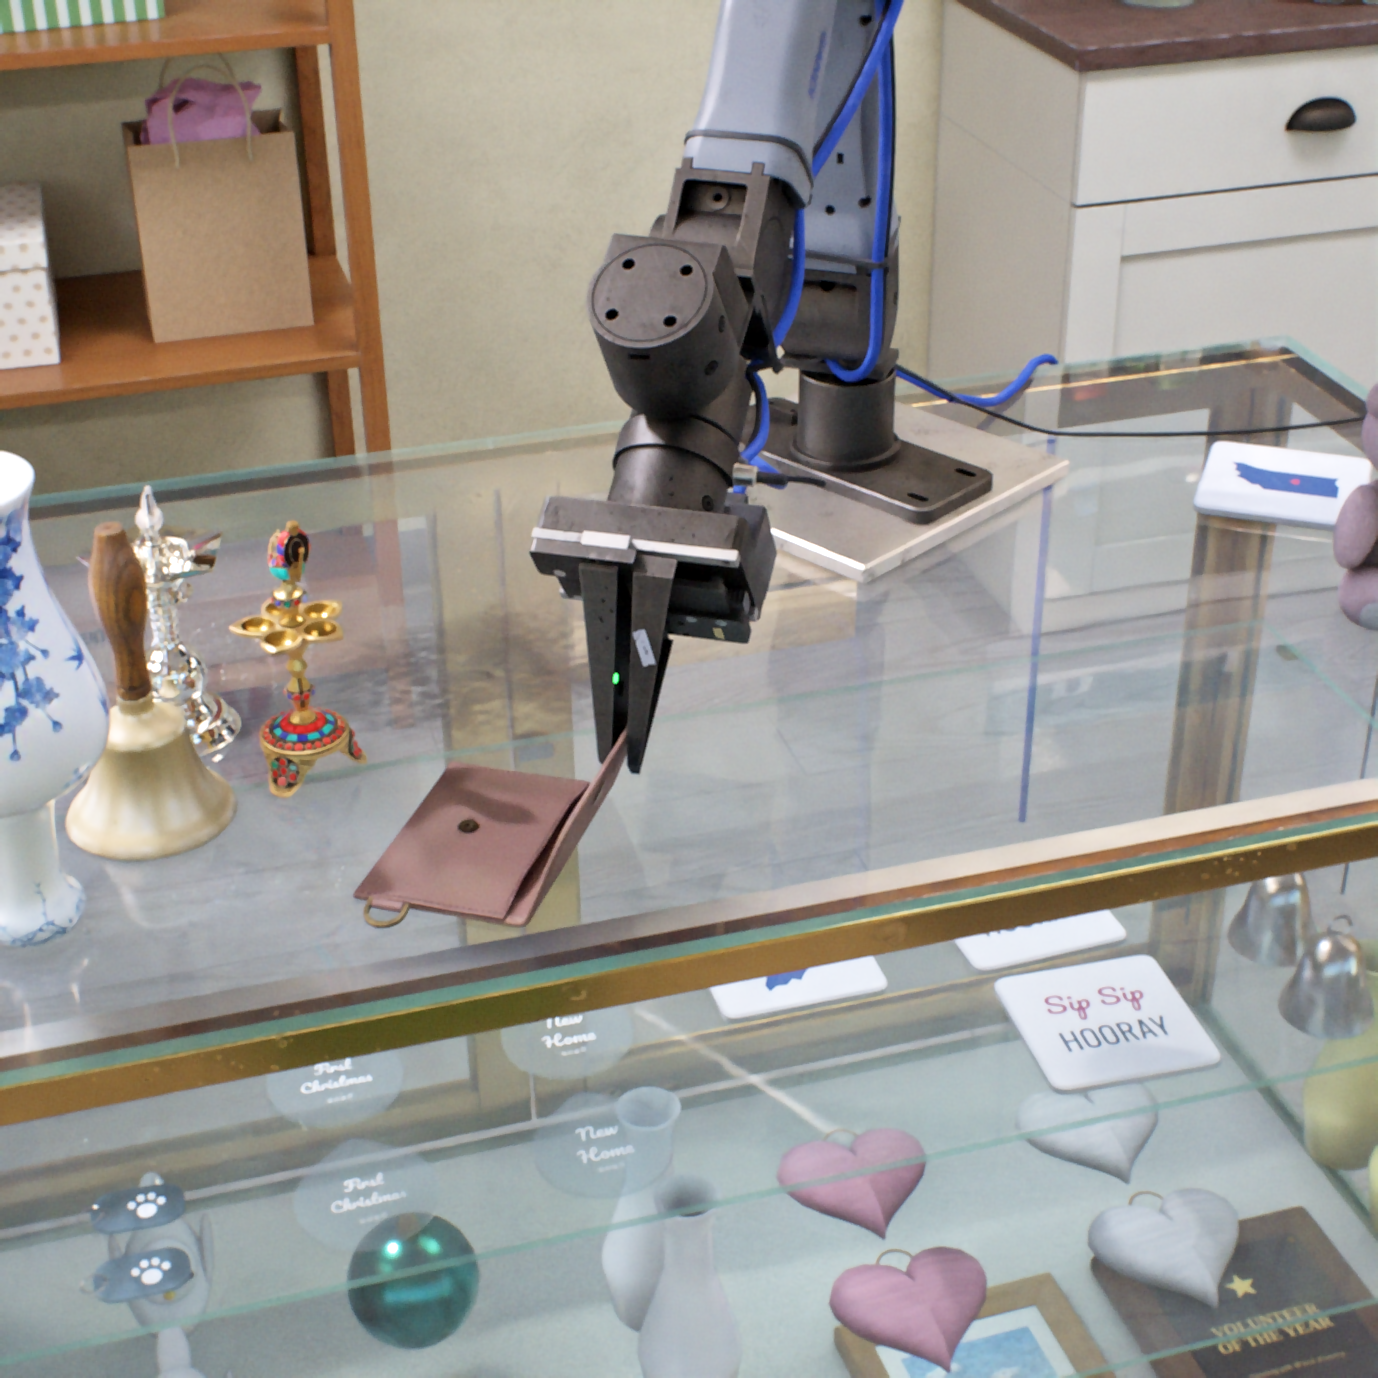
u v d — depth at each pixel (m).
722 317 1.024
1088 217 2.879
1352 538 1.234
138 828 1.065
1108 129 2.826
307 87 2.945
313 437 3.219
